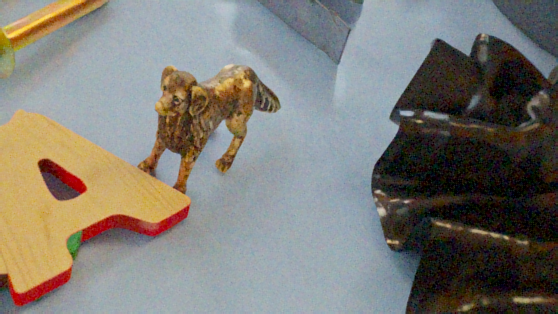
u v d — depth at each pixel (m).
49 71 0.419
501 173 0.405
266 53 0.464
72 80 0.418
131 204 0.360
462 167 0.406
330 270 0.378
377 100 0.460
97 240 0.360
